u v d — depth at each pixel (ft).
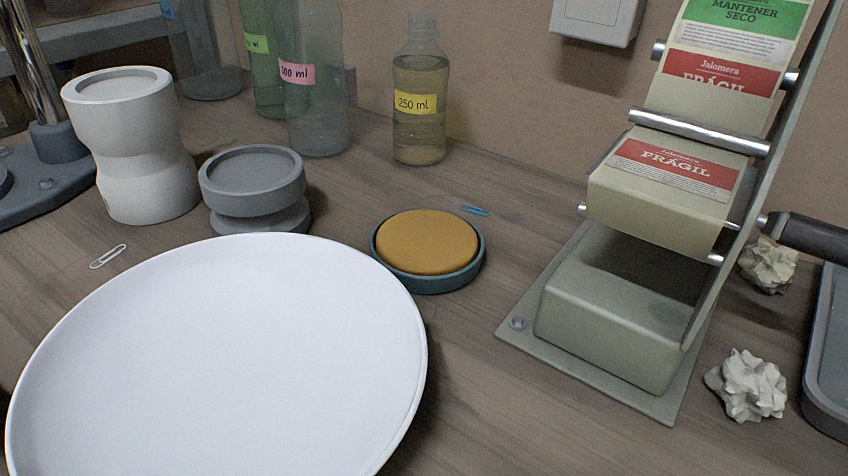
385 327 1.018
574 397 1.006
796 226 0.852
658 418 0.958
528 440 0.928
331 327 1.066
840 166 1.270
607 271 1.063
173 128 1.347
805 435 0.945
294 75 1.580
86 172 1.549
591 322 0.994
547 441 0.927
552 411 0.979
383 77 2.042
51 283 1.217
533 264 1.335
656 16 1.358
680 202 0.760
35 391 0.813
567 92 1.617
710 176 0.825
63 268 1.263
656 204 0.774
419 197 1.579
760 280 1.236
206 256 1.113
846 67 1.166
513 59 1.671
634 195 0.787
